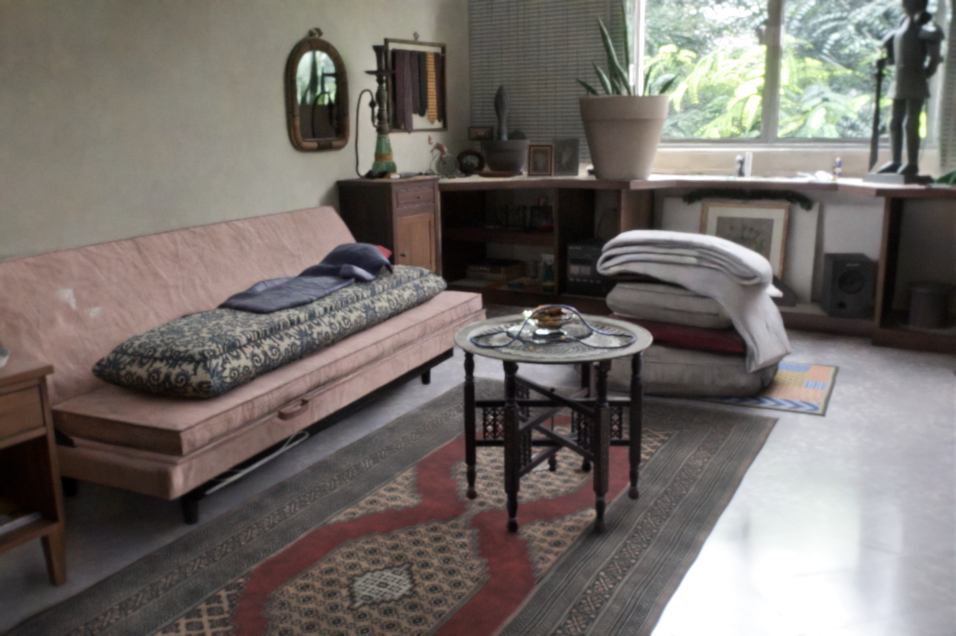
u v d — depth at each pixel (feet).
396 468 9.222
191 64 12.107
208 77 12.377
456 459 9.434
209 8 12.266
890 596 6.661
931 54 12.954
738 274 11.215
